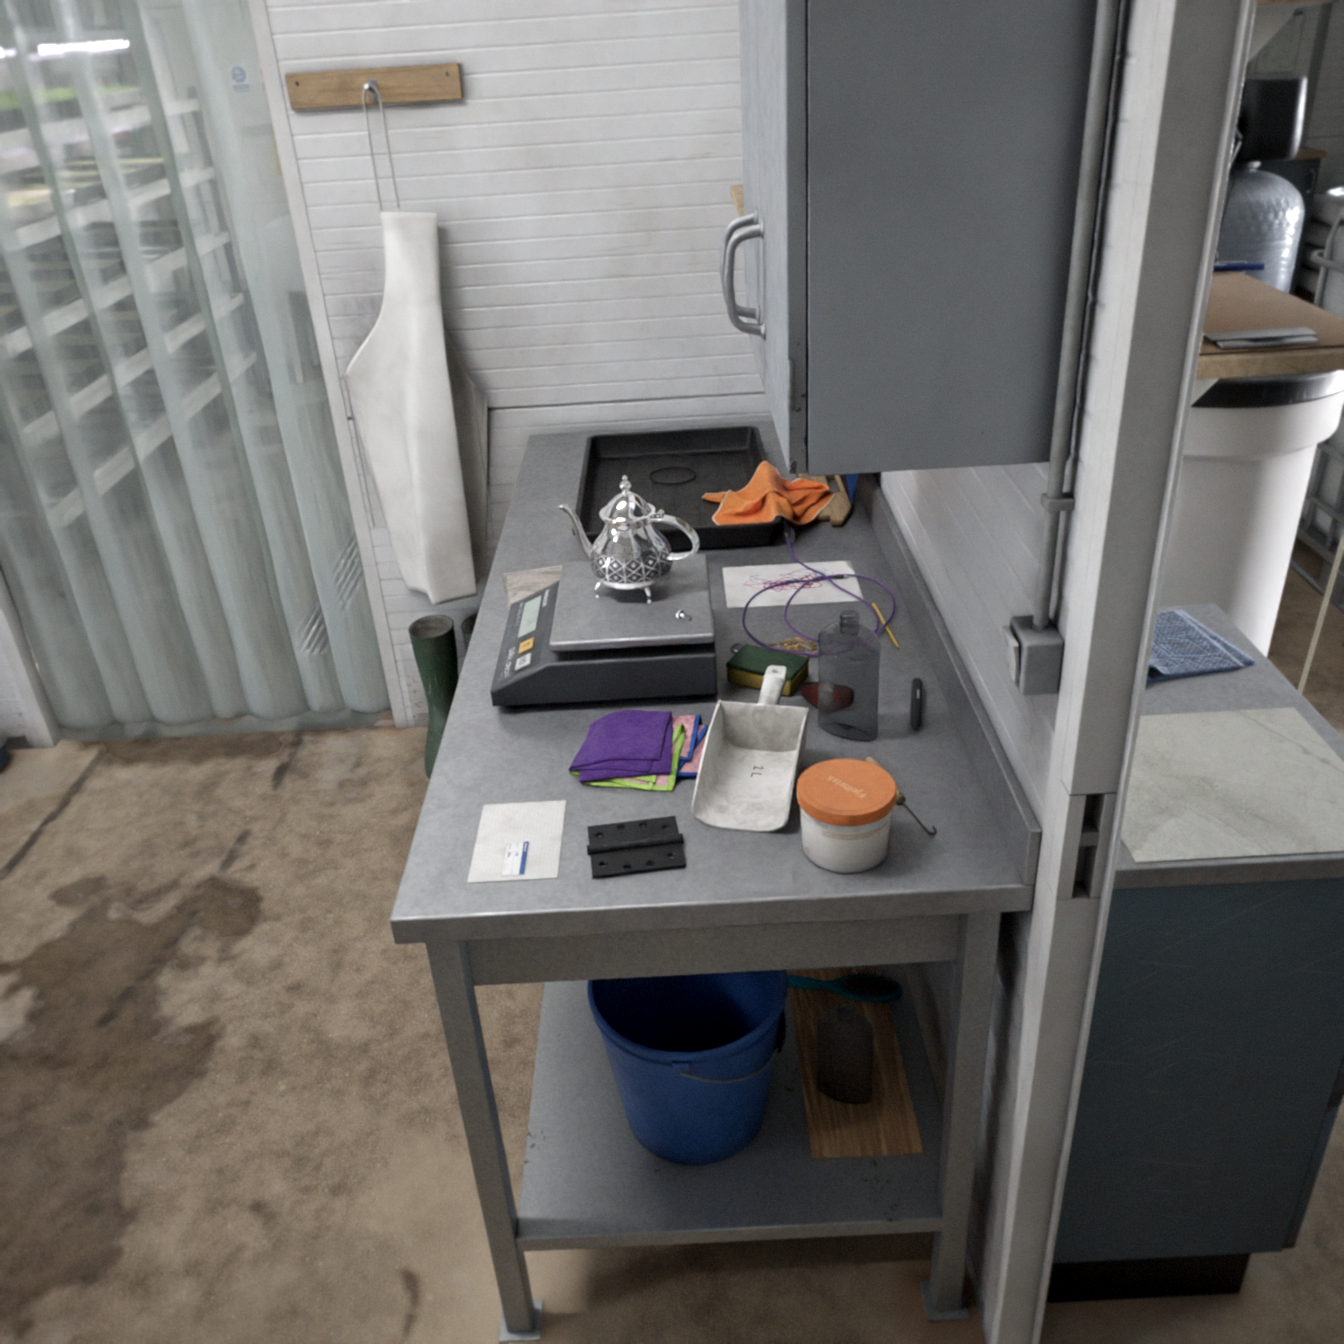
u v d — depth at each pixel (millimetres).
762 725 1624
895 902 1381
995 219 1058
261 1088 2272
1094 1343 1759
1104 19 958
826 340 1109
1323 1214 1919
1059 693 1238
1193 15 874
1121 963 1472
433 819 1552
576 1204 1752
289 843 2952
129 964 2598
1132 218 973
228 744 3379
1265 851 1398
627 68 2582
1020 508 1349
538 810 1554
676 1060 1633
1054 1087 1435
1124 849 1420
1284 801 1480
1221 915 1436
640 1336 1807
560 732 1722
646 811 1541
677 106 2620
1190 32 880
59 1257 1980
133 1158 2147
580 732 1719
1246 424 2275
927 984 2090
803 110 1014
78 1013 2475
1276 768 1542
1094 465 1095
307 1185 2076
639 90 2604
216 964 2582
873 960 1506
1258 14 1069
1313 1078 1579
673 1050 1980
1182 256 959
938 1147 1803
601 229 2745
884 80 1002
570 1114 1896
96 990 2532
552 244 2760
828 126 1019
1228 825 1445
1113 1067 1563
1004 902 1384
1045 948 1338
